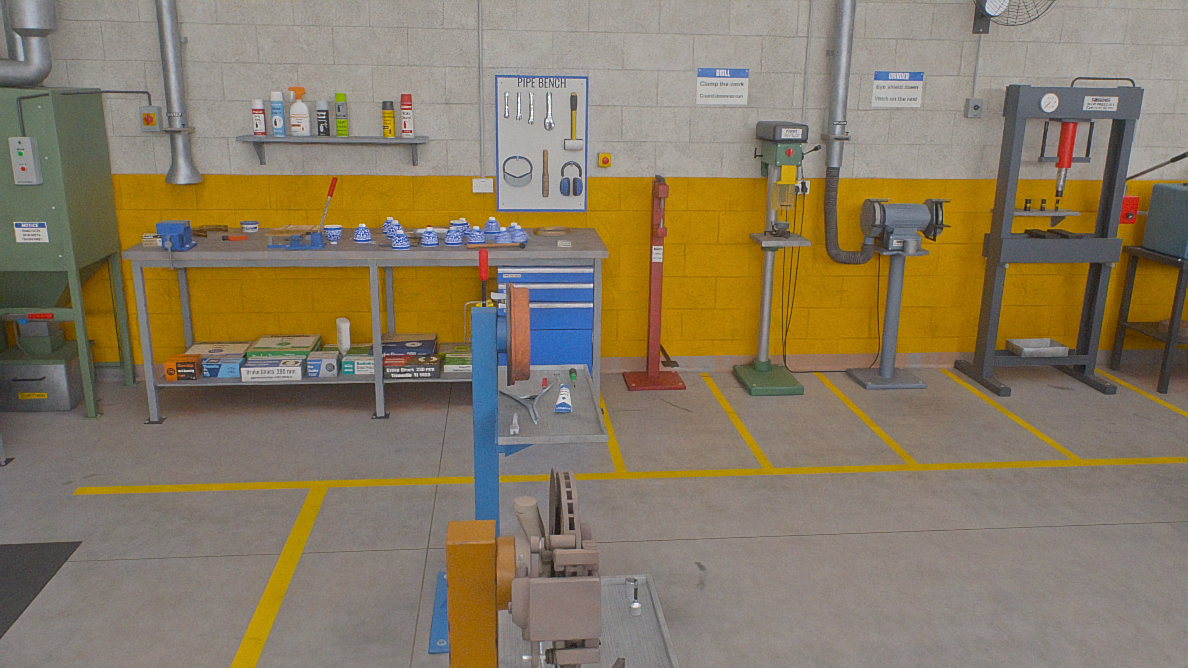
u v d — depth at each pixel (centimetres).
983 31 554.7
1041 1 554.1
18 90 450.1
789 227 575.1
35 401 503.1
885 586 346.1
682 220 566.8
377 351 495.2
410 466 443.5
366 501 406.7
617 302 576.4
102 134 510.0
